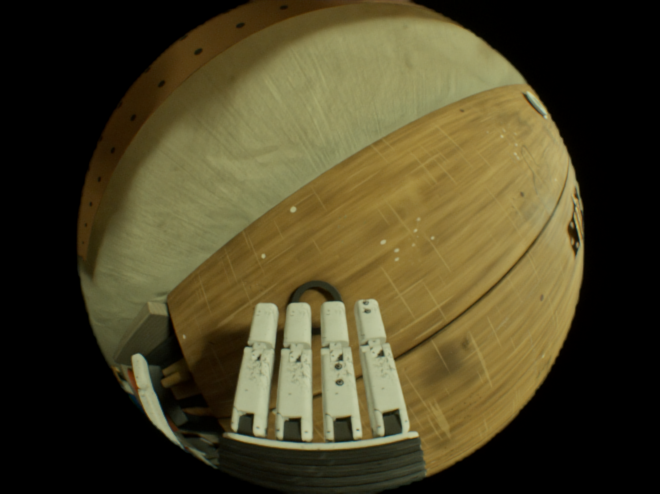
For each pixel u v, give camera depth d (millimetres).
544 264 127
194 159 147
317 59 125
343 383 88
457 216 165
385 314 162
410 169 187
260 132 162
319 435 143
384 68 153
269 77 123
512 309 131
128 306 225
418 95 198
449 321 148
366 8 82
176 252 218
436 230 167
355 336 163
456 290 151
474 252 154
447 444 105
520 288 133
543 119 146
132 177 115
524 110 162
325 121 185
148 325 228
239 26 58
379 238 178
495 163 164
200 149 143
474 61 155
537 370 94
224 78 105
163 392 278
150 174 128
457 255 158
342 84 156
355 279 175
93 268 126
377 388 85
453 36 113
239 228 250
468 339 138
